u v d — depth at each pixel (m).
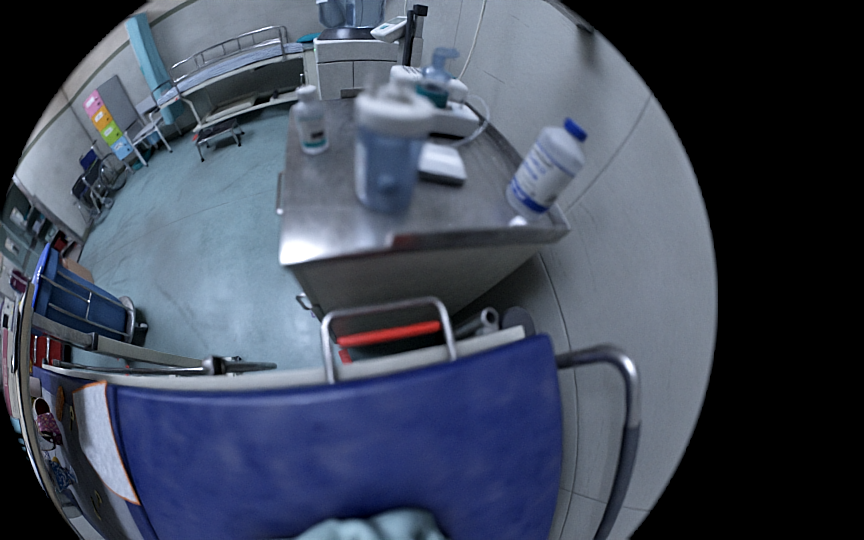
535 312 0.407
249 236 1.214
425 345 1.004
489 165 0.288
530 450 0.171
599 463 0.151
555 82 0.137
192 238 1.232
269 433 0.190
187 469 0.166
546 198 0.201
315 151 0.290
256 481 0.170
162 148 1.830
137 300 1.093
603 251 0.201
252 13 0.665
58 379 0.169
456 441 0.185
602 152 0.134
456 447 0.182
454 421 0.192
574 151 0.192
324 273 0.286
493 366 0.209
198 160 1.563
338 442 0.188
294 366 0.979
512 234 0.227
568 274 0.295
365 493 0.169
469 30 0.214
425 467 0.177
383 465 0.180
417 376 0.211
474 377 0.206
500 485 0.160
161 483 0.152
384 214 0.246
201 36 0.690
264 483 0.170
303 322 1.045
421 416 0.195
